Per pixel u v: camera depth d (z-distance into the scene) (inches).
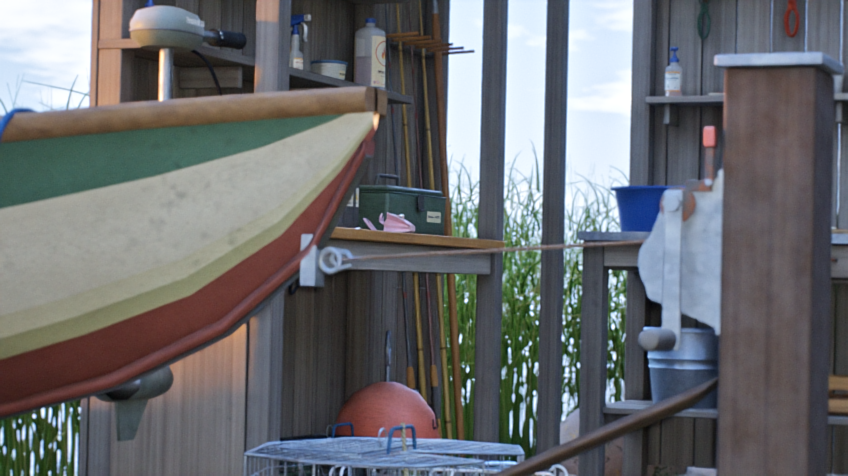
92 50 179.80
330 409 225.88
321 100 116.01
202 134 115.62
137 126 113.31
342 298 228.33
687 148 263.78
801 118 105.48
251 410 172.37
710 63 262.86
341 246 186.05
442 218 221.32
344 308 228.87
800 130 105.49
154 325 121.43
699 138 263.23
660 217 108.97
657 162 265.38
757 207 106.30
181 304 120.51
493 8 223.02
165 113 113.63
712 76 262.70
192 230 117.91
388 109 239.61
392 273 241.39
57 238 117.07
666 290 107.41
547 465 112.07
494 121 222.58
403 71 243.78
